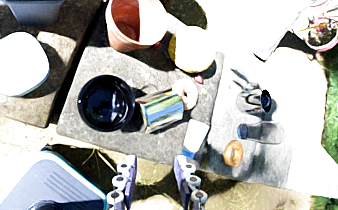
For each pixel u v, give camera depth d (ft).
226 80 2.182
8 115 1.054
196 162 1.967
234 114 2.275
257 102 2.008
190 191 0.562
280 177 3.135
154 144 1.682
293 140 3.380
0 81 0.921
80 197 2.764
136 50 1.537
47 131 3.103
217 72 2.081
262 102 2.234
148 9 1.261
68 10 1.205
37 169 2.411
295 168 3.544
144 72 1.591
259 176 2.699
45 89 1.179
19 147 2.846
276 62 7.452
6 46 0.916
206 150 2.117
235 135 2.306
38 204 2.399
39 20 1.038
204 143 2.016
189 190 0.566
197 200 0.503
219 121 2.128
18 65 0.966
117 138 1.493
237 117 2.312
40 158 2.434
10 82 0.953
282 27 5.305
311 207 11.871
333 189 6.457
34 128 2.979
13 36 0.935
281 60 7.456
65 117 1.268
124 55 1.482
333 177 6.190
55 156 2.563
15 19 1.011
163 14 1.231
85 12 1.276
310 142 4.037
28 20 0.990
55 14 1.014
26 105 1.116
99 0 1.336
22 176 2.294
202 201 0.502
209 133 2.148
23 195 2.299
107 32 1.261
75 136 1.316
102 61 1.388
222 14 5.455
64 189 2.631
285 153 3.190
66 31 1.217
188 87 1.756
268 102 2.159
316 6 8.964
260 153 2.670
